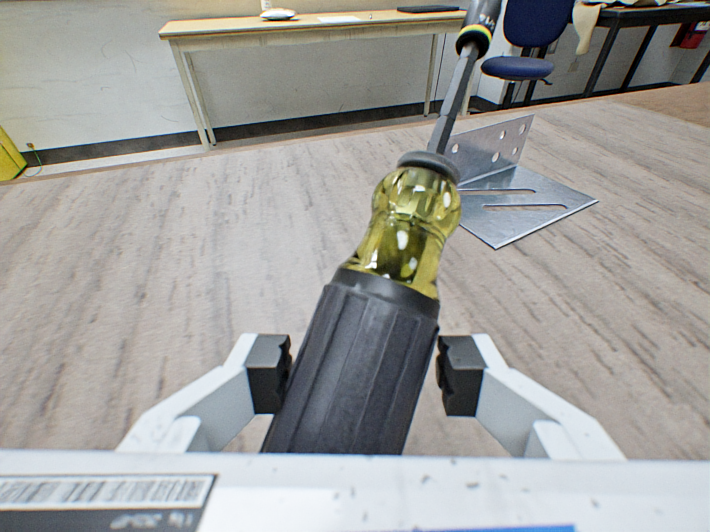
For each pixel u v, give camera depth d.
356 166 0.396
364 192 0.348
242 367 0.086
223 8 1.966
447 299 0.231
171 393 0.182
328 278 0.250
